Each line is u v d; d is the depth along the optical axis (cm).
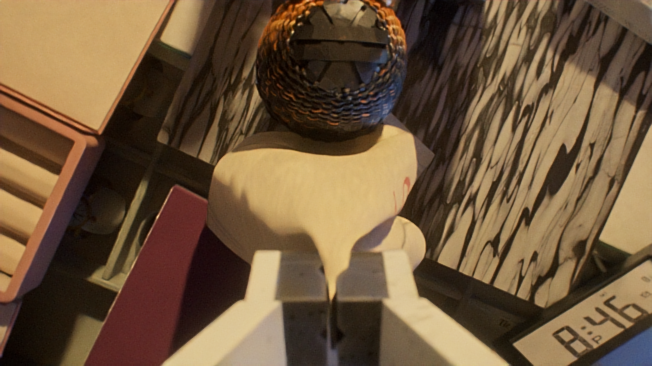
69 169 29.8
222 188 21.3
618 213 35.9
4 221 31.4
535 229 35.4
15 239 32.4
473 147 34.6
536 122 34.8
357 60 18.7
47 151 31.2
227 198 19.9
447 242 35.0
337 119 20.5
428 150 34.0
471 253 35.2
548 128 34.9
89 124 30.9
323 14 18.8
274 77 20.4
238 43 33.1
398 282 9.1
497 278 35.5
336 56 18.6
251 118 33.6
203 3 33.0
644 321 29.8
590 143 35.1
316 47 18.6
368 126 22.8
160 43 33.5
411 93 34.1
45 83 30.7
